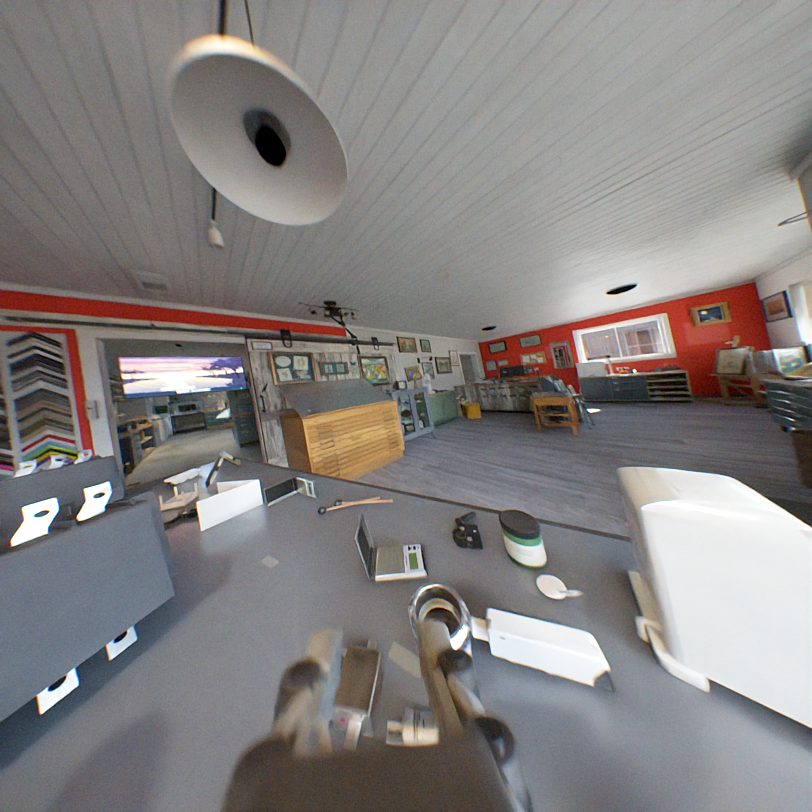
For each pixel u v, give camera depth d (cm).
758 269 301.9
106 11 54.1
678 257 234.6
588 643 22.7
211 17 56.6
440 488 181.6
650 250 211.2
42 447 152.1
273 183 50.8
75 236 120.7
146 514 32.5
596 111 87.9
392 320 354.9
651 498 23.2
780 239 218.1
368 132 86.3
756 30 69.8
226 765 19.6
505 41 66.3
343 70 68.6
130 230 120.6
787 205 163.7
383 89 74.1
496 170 108.7
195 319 222.4
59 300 168.0
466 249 175.2
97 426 170.0
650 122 94.2
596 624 27.0
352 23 59.9
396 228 142.2
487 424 382.3
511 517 39.5
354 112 79.4
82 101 69.2
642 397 411.7
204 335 223.7
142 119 75.0
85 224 113.7
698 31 68.7
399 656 26.0
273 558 43.8
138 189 98.7
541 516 134.6
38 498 57.7
